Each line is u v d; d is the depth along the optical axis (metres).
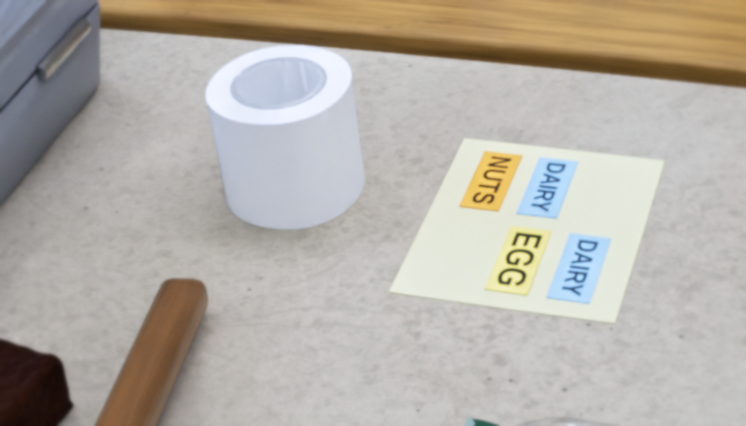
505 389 0.510
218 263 0.580
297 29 0.763
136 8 0.792
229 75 0.593
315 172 0.579
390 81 0.671
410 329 0.539
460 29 0.740
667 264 0.553
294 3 0.778
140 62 0.707
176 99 0.678
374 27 0.750
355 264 0.572
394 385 0.517
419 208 0.595
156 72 0.698
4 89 0.603
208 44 0.714
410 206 0.597
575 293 0.544
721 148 0.607
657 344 0.520
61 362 0.509
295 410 0.512
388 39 0.748
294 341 0.540
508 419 0.499
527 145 0.621
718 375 0.504
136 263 0.586
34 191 0.632
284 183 0.579
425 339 0.534
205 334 0.548
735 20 0.723
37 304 0.571
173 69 0.699
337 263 0.573
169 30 0.790
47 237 0.605
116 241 0.598
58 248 0.598
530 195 0.593
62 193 0.628
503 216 0.585
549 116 0.637
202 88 0.683
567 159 0.610
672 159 0.604
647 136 0.619
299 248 0.583
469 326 0.537
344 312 0.550
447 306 0.547
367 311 0.550
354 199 0.602
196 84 0.686
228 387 0.525
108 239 0.600
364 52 0.694
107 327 0.557
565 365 0.516
